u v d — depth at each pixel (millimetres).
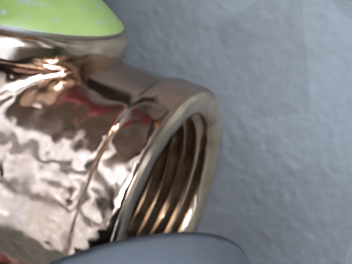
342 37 102
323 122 104
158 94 87
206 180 107
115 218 80
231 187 110
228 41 108
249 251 110
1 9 85
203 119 99
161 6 111
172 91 88
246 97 108
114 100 86
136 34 113
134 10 113
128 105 85
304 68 104
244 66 107
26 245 85
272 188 108
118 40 96
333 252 105
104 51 92
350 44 101
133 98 86
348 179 103
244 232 110
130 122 83
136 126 83
